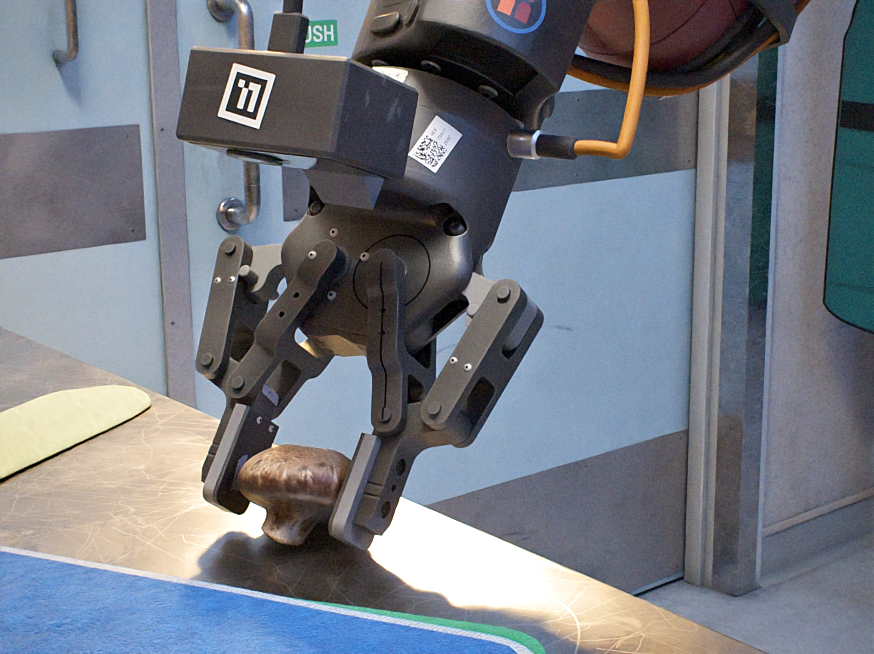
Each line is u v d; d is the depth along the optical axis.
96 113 1.808
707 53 0.669
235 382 0.539
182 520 0.550
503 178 0.544
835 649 2.432
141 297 1.893
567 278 2.386
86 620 0.452
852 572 2.748
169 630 0.444
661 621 0.458
